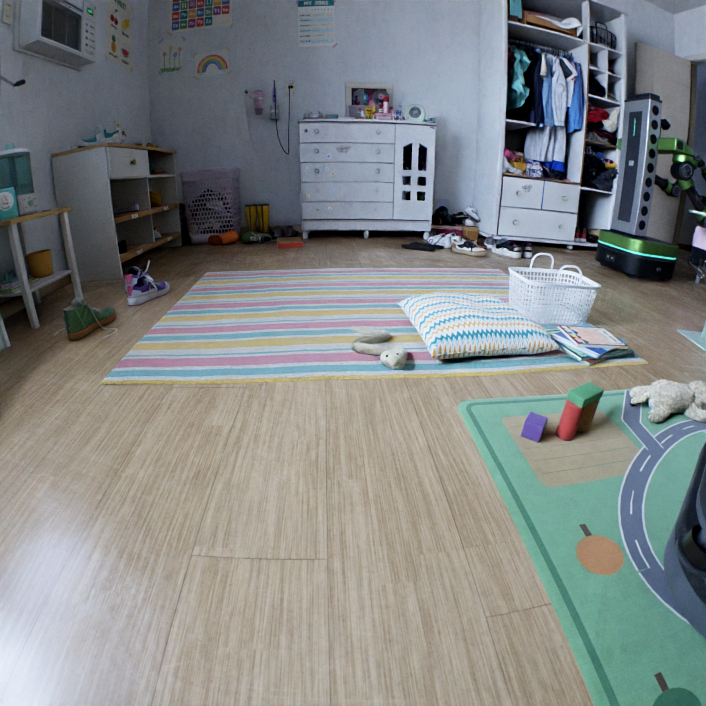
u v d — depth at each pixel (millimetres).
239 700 294
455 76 2675
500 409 782
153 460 635
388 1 2387
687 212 3778
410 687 311
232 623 378
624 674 275
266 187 3035
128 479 586
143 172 2014
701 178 4548
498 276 1855
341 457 662
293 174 3001
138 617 367
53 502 514
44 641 307
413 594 419
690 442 626
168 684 299
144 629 354
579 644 324
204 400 824
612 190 2649
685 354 1032
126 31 2050
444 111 2807
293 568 455
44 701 241
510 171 2594
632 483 549
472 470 623
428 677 320
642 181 1821
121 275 1881
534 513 520
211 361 987
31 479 553
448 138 2907
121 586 402
